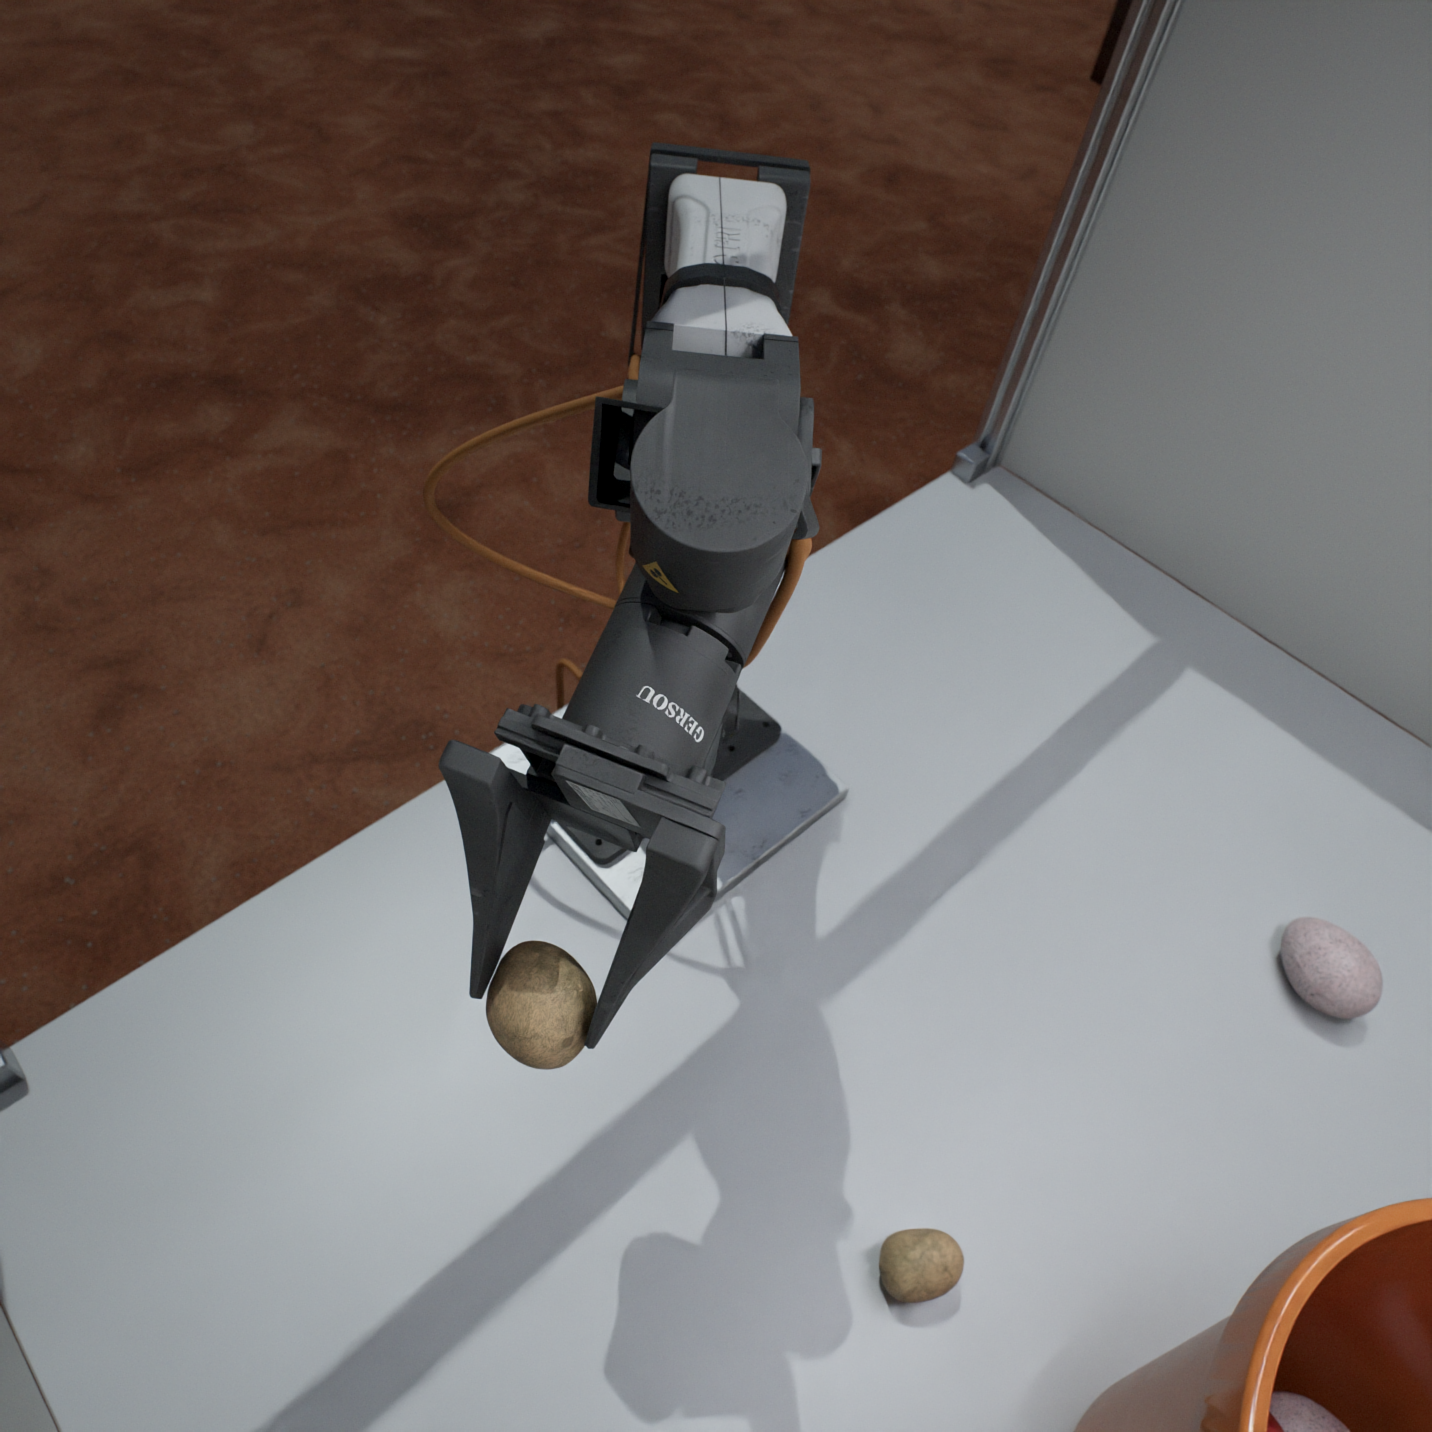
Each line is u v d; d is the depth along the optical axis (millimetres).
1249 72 766
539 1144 641
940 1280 575
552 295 2811
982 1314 604
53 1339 554
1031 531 1063
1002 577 1014
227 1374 552
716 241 489
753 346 432
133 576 2020
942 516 1064
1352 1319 493
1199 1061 716
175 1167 613
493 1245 603
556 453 2381
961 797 841
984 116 3907
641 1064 679
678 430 318
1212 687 946
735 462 316
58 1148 613
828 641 937
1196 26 777
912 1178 649
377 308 2693
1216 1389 371
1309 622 953
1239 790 872
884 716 887
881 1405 571
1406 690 916
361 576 2077
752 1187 637
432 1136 638
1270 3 735
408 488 2258
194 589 2014
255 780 1753
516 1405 555
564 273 2890
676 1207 626
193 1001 677
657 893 345
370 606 2028
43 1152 611
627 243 3031
